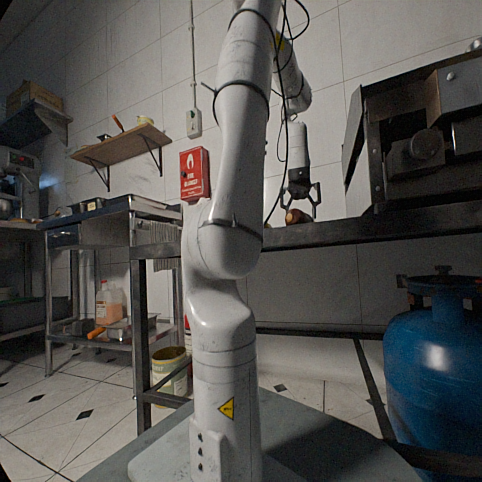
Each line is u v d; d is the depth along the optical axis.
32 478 0.702
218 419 0.246
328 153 1.164
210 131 1.456
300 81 0.586
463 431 0.496
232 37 0.304
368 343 1.069
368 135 0.534
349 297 1.108
